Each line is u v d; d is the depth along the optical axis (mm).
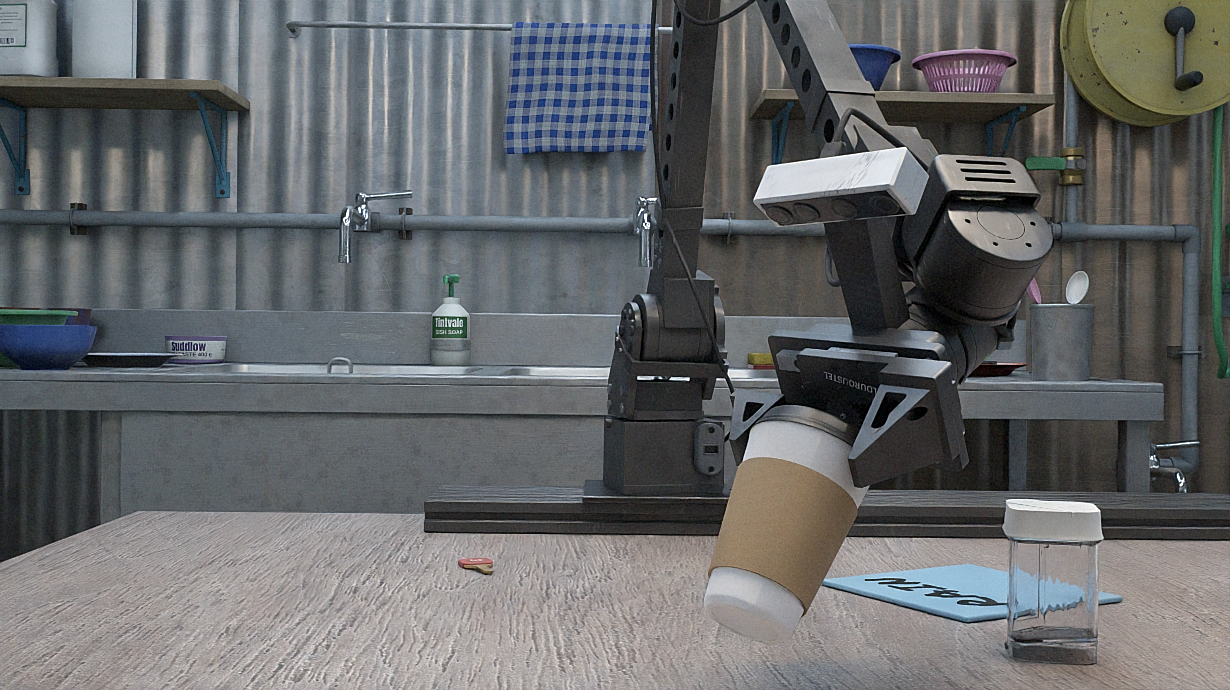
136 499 1926
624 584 976
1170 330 2628
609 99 2516
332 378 1927
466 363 2482
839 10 2611
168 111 2573
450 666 732
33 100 2464
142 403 1918
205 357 2434
